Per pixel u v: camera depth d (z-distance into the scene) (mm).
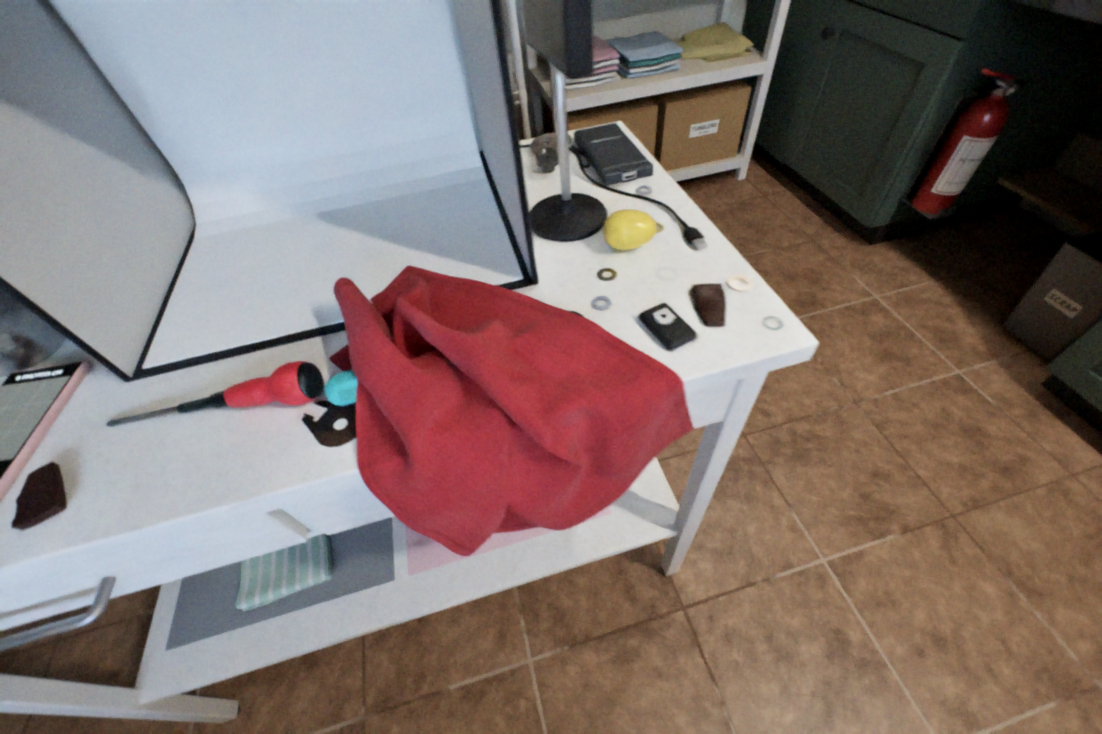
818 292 1549
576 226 531
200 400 397
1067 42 1261
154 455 383
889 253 1649
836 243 1705
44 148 407
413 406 355
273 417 400
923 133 1358
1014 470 1116
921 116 1317
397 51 554
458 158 637
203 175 588
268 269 528
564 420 381
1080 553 991
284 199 607
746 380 465
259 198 605
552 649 946
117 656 993
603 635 956
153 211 529
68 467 381
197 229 588
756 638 933
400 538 851
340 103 576
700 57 1721
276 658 741
